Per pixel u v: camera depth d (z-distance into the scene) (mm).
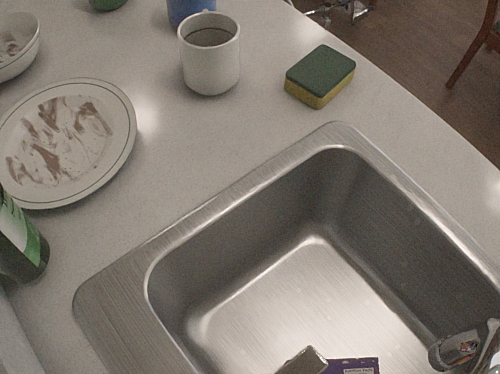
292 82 570
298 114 570
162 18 688
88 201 496
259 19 685
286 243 665
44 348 400
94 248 464
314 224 676
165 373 391
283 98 586
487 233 474
